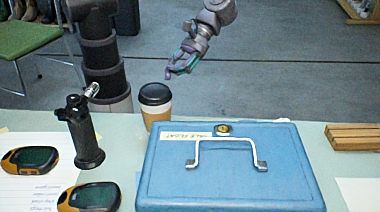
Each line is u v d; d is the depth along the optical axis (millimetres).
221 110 2004
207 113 1981
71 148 641
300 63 2469
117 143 650
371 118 1917
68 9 873
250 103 2059
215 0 626
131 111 1139
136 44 2800
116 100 1056
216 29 634
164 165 479
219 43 2790
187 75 2360
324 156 613
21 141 661
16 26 1958
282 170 468
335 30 2945
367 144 614
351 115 1943
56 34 1891
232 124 551
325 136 658
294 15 3267
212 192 438
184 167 475
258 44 2755
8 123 710
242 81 2278
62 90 2220
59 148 642
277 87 2205
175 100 2101
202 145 512
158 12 3425
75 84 2280
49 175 586
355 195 540
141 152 628
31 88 2246
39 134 678
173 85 2252
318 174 577
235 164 478
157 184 450
